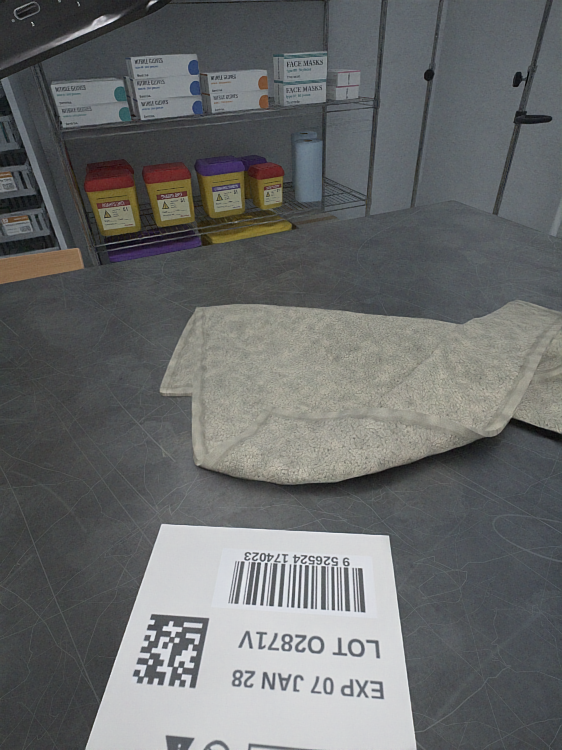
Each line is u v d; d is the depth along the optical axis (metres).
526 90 1.590
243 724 0.169
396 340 0.373
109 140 1.967
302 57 1.681
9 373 0.394
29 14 0.148
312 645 0.190
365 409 0.292
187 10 1.821
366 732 0.165
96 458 0.307
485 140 2.211
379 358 0.363
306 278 0.528
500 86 2.057
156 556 0.227
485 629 0.208
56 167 1.946
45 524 0.265
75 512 0.271
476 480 0.278
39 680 0.199
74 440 0.322
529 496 0.267
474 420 0.305
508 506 0.262
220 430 0.317
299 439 0.294
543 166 1.966
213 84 1.618
